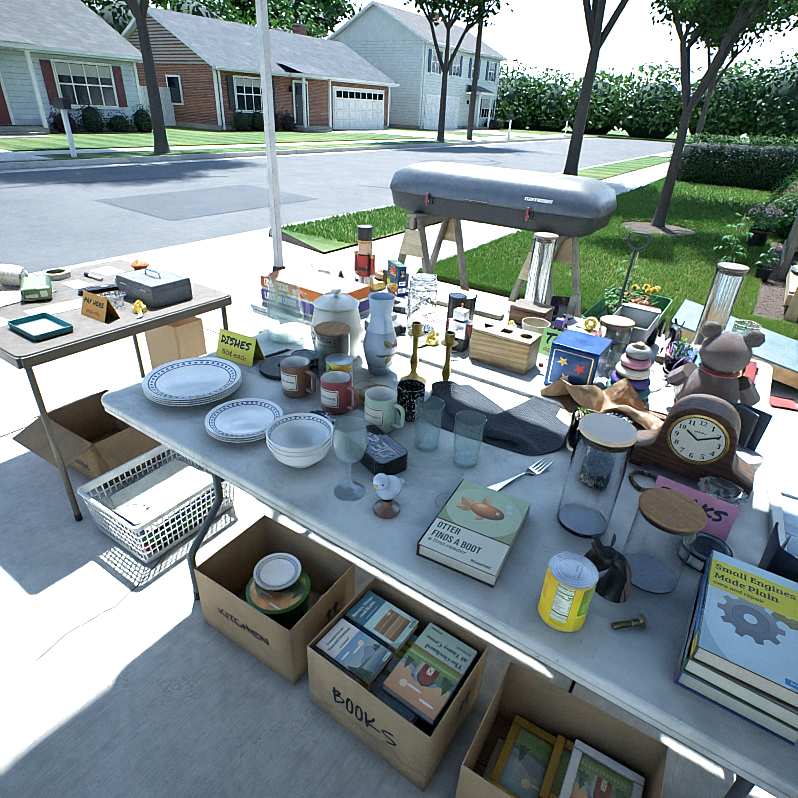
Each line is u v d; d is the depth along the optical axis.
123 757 1.316
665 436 1.176
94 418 2.463
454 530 0.984
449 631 1.440
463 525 0.997
